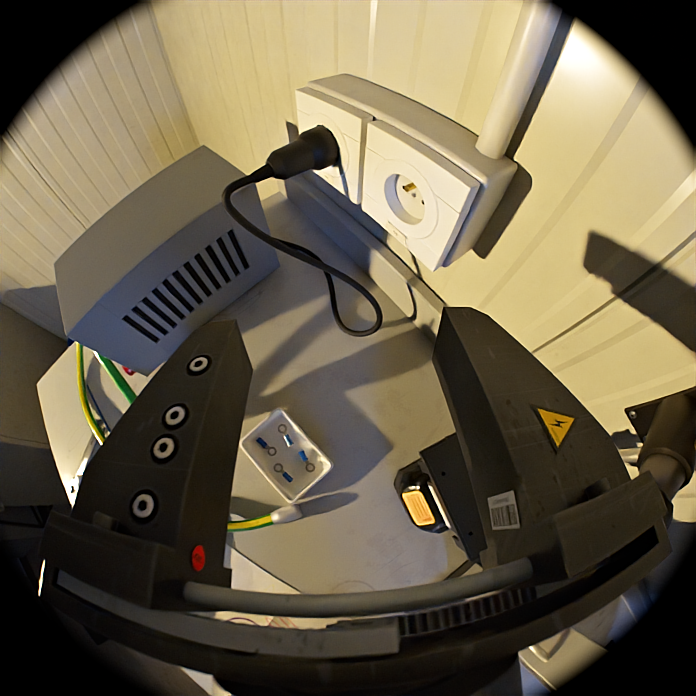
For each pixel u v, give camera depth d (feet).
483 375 0.234
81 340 0.686
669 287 0.305
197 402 0.222
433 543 0.913
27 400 1.763
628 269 0.378
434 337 1.133
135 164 2.190
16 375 1.725
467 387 0.256
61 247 2.143
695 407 0.293
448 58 0.383
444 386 0.319
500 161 0.453
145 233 0.741
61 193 1.734
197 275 0.947
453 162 0.459
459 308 0.307
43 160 1.321
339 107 0.531
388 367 1.148
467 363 0.254
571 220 0.440
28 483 1.716
